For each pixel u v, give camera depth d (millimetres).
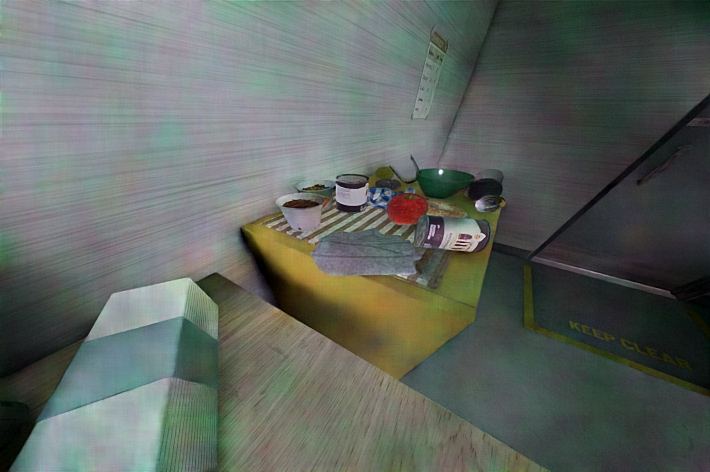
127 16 208
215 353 274
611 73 984
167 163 289
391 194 525
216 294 378
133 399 163
